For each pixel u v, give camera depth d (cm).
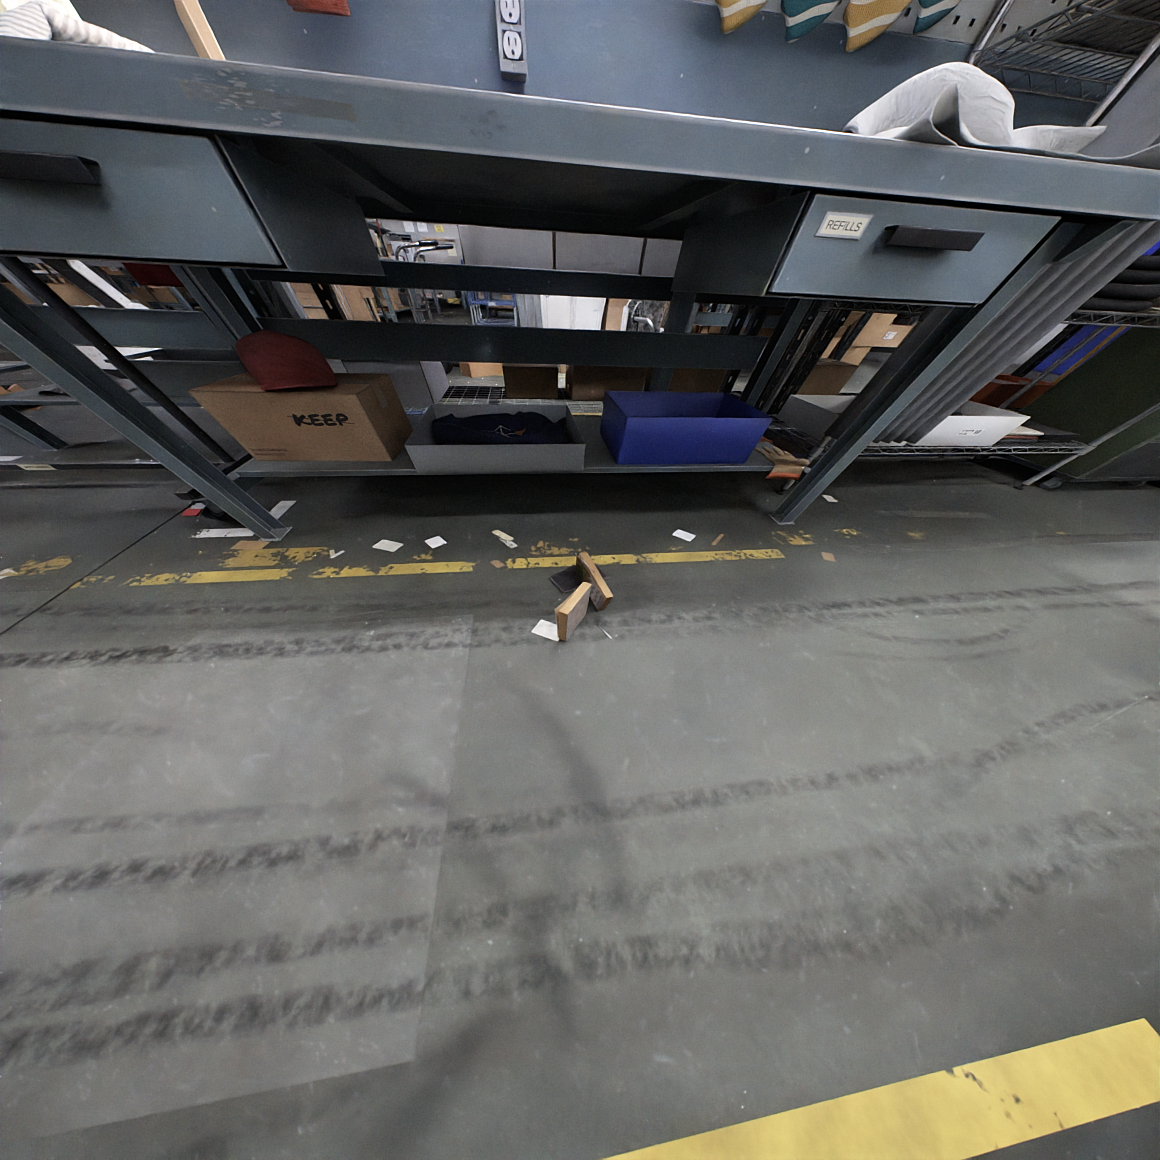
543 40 61.8
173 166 34.5
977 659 72.4
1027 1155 30.2
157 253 39.8
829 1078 32.7
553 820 47.6
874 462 158.5
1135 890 44.4
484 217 80.8
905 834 48.0
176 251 39.9
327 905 40.3
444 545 95.6
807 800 50.8
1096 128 47.2
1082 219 52.4
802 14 57.3
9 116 43.1
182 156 34.0
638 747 55.6
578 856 44.7
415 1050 33.0
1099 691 67.5
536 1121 30.4
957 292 51.9
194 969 36.2
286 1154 28.8
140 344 104.4
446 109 32.8
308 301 332.9
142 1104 30.3
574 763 53.4
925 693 65.5
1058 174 41.0
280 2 56.5
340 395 73.2
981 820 49.7
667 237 87.2
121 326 100.1
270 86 30.8
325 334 97.2
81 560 84.7
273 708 58.1
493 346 104.3
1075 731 60.8
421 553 92.4
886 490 135.5
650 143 35.8
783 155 37.5
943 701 64.4
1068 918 42.0
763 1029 34.8
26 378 208.8
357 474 86.2
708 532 106.4
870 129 45.5
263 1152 28.9
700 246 66.3
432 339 101.0
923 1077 33.0
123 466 102.4
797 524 112.4
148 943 37.5
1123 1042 35.0
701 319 306.9
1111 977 38.5
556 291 101.5
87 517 98.9
